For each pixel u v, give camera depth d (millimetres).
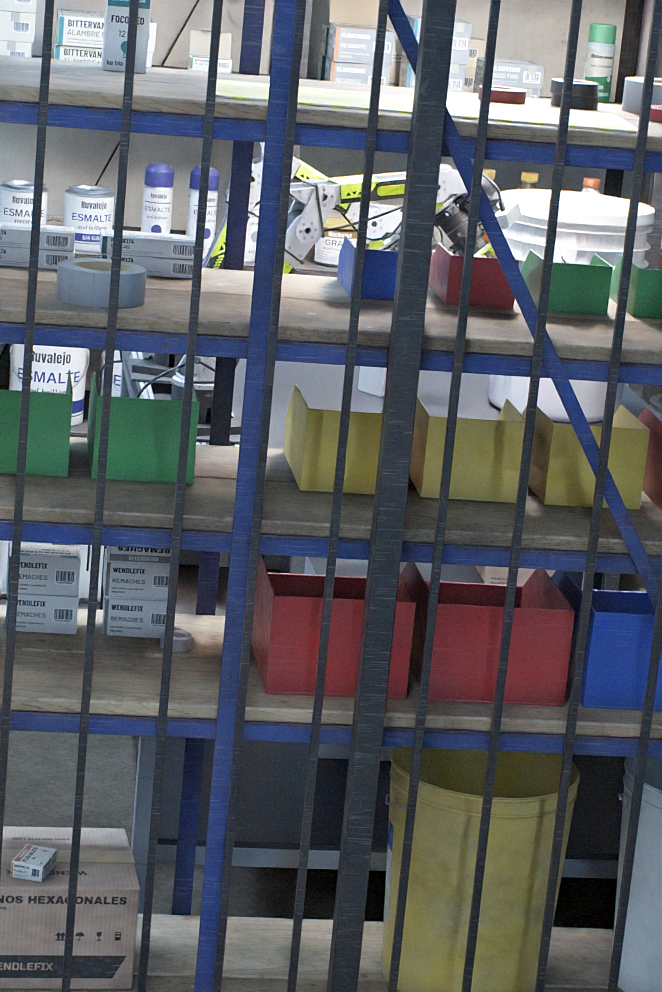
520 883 3895
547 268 3497
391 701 3735
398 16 3415
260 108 3432
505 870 3878
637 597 4124
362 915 3699
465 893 3886
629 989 4051
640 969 4023
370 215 4776
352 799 3650
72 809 4971
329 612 3587
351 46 5520
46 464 3706
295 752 4735
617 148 3511
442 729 3702
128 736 5399
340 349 3530
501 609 3731
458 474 3789
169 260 3802
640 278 3826
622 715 3770
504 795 4133
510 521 3701
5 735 3574
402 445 3522
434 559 3586
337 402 4829
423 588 3822
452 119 3460
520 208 4757
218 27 3356
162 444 3720
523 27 5981
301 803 4487
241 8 5887
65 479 3702
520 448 3789
